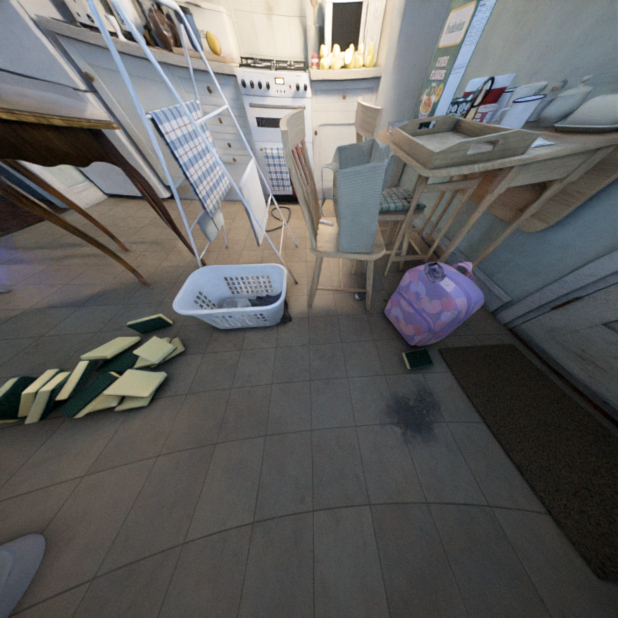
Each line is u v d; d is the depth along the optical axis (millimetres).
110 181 2045
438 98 917
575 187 837
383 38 1599
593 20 913
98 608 594
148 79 1624
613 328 812
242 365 943
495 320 1123
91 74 1630
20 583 618
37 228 1711
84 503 695
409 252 1585
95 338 1063
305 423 781
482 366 940
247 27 1805
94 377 933
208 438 761
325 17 1578
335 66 1587
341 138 1874
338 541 613
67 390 823
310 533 620
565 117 834
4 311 1184
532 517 668
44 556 650
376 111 749
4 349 1041
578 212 861
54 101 939
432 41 1552
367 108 797
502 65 1183
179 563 610
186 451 742
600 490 717
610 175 775
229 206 2178
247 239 1730
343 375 906
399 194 1159
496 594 591
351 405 823
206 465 715
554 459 747
